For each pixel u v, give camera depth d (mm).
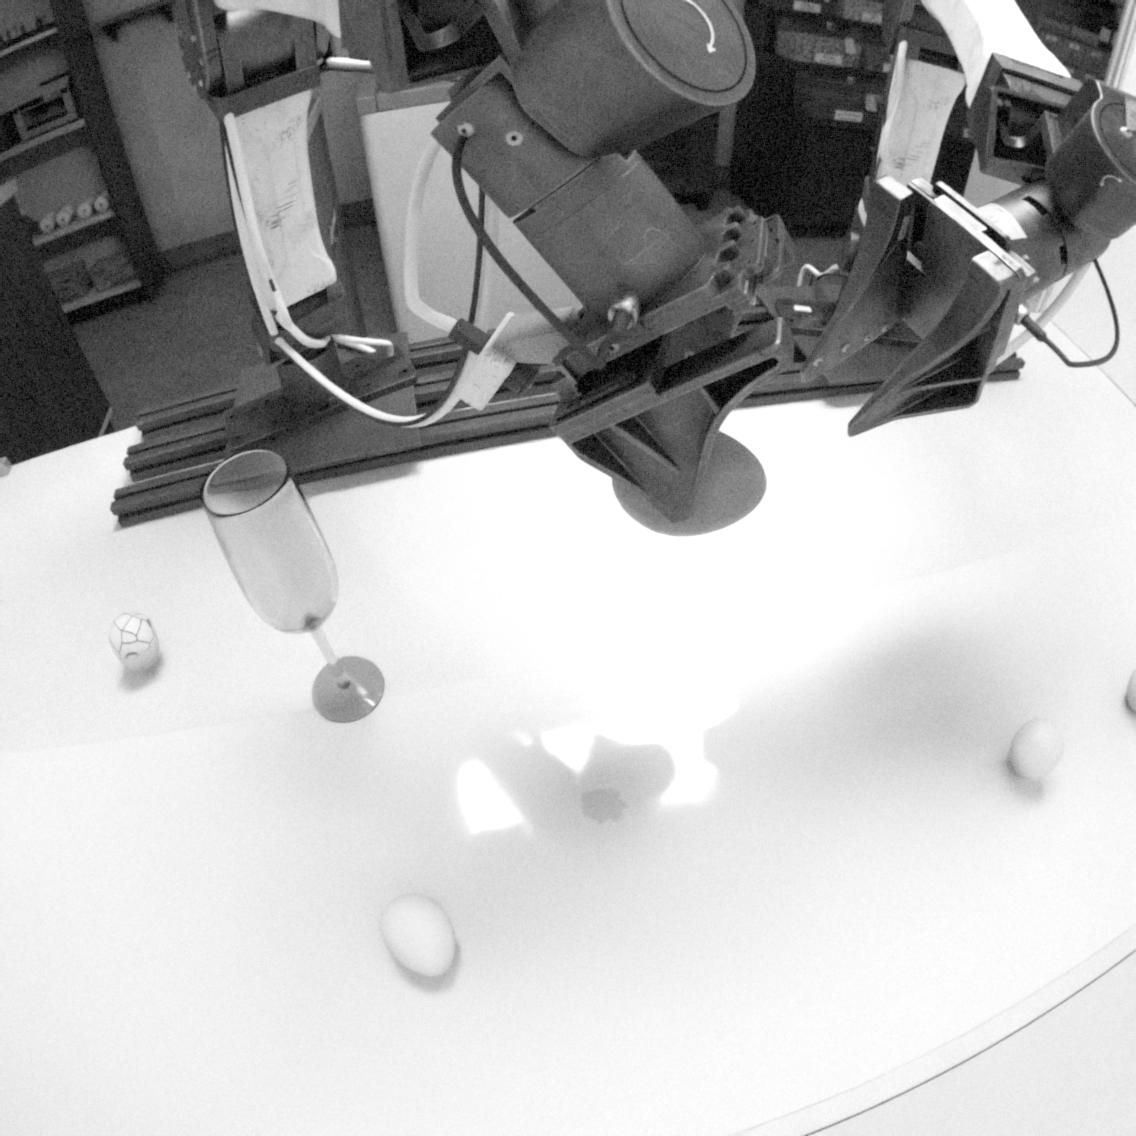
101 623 542
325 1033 345
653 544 585
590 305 262
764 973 368
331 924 392
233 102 340
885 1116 276
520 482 633
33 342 1388
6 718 477
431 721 487
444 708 493
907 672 498
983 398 718
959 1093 257
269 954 376
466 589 560
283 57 347
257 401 654
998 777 436
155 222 2441
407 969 376
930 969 356
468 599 554
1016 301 251
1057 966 340
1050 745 394
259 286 466
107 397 2058
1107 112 202
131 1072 310
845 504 610
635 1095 323
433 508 616
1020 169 296
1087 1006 282
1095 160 211
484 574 569
